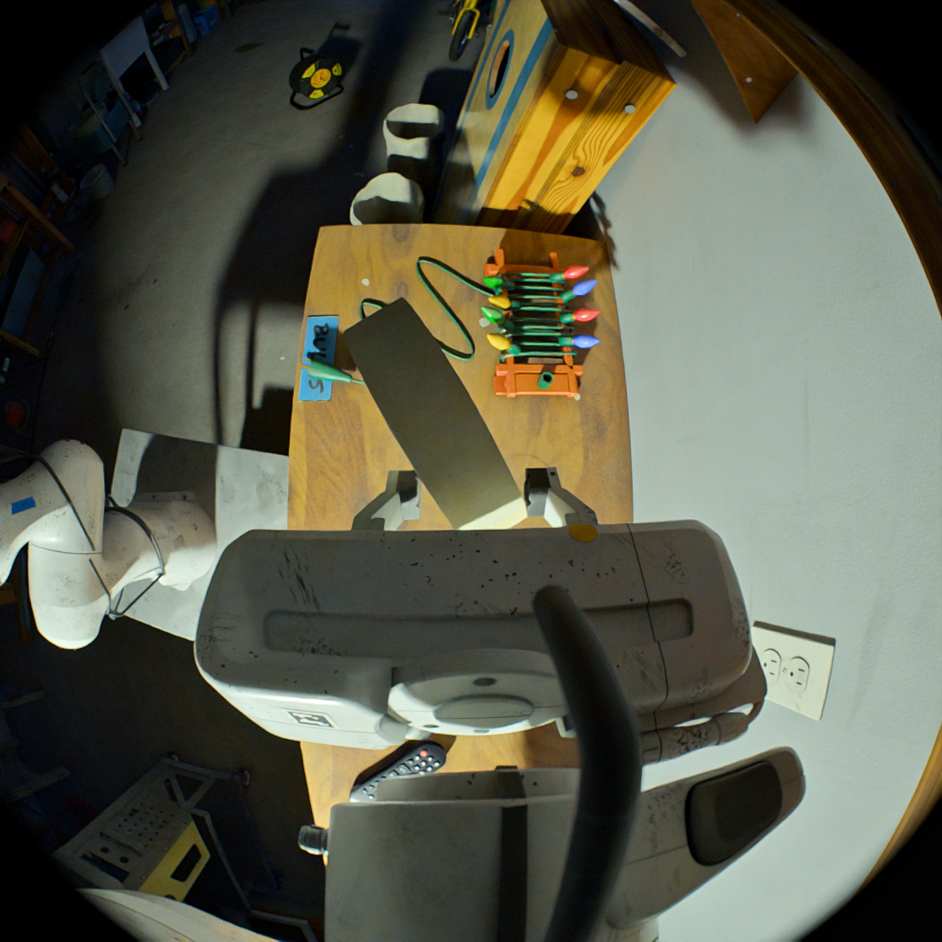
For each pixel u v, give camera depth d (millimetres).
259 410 1440
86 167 1472
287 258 1519
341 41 1756
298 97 1647
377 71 1720
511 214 726
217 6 1531
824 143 184
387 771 535
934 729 104
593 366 660
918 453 168
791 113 203
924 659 137
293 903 1074
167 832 715
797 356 293
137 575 465
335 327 624
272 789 1261
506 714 119
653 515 576
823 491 269
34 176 1015
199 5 1452
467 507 180
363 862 60
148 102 1529
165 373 1414
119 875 497
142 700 1239
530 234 680
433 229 663
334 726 111
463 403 161
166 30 1159
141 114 1495
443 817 64
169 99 1589
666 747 102
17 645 1142
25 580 1178
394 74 1725
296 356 1477
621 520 635
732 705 110
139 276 1443
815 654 249
